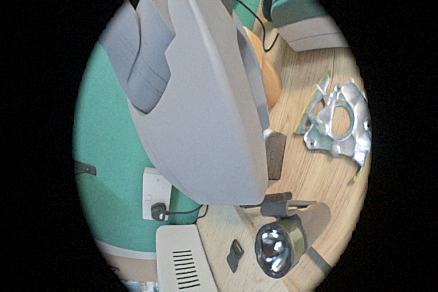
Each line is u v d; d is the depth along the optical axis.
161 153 0.071
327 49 0.155
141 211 0.353
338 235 0.114
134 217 0.346
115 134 0.264
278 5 0.130
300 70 0.211
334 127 0.149
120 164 0.289
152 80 0.055
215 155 0.052
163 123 0.058
